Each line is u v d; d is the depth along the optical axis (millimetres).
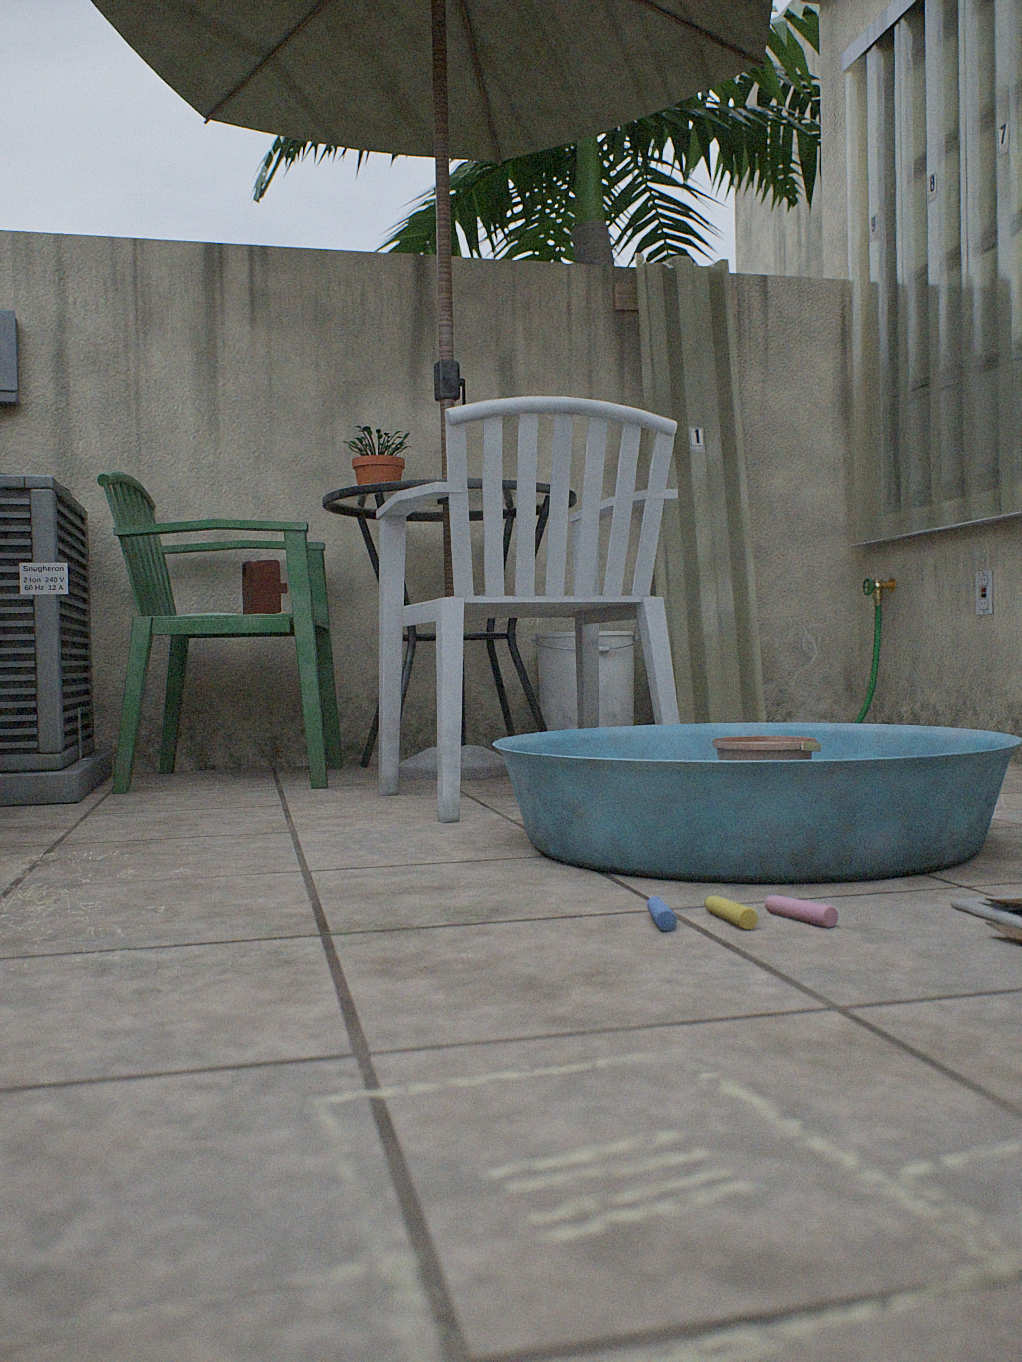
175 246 3225
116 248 3189
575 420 3496
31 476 2534
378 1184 656
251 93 3501
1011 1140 695
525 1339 504
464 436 2111
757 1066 830
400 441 3103
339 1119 750
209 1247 589
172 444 3232
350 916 1353
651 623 2293
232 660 3280
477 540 3435
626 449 2223
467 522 2152
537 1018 953
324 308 3321
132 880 1609
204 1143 718
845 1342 496
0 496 2531
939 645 3298
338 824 2116
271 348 3289
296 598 2723
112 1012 995
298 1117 755
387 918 1337
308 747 2728
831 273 3835
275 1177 668
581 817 1571
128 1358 496
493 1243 587
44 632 2546
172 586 3239
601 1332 508
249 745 3295
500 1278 554
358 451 3350
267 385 3288
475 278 3419
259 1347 502
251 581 3034
